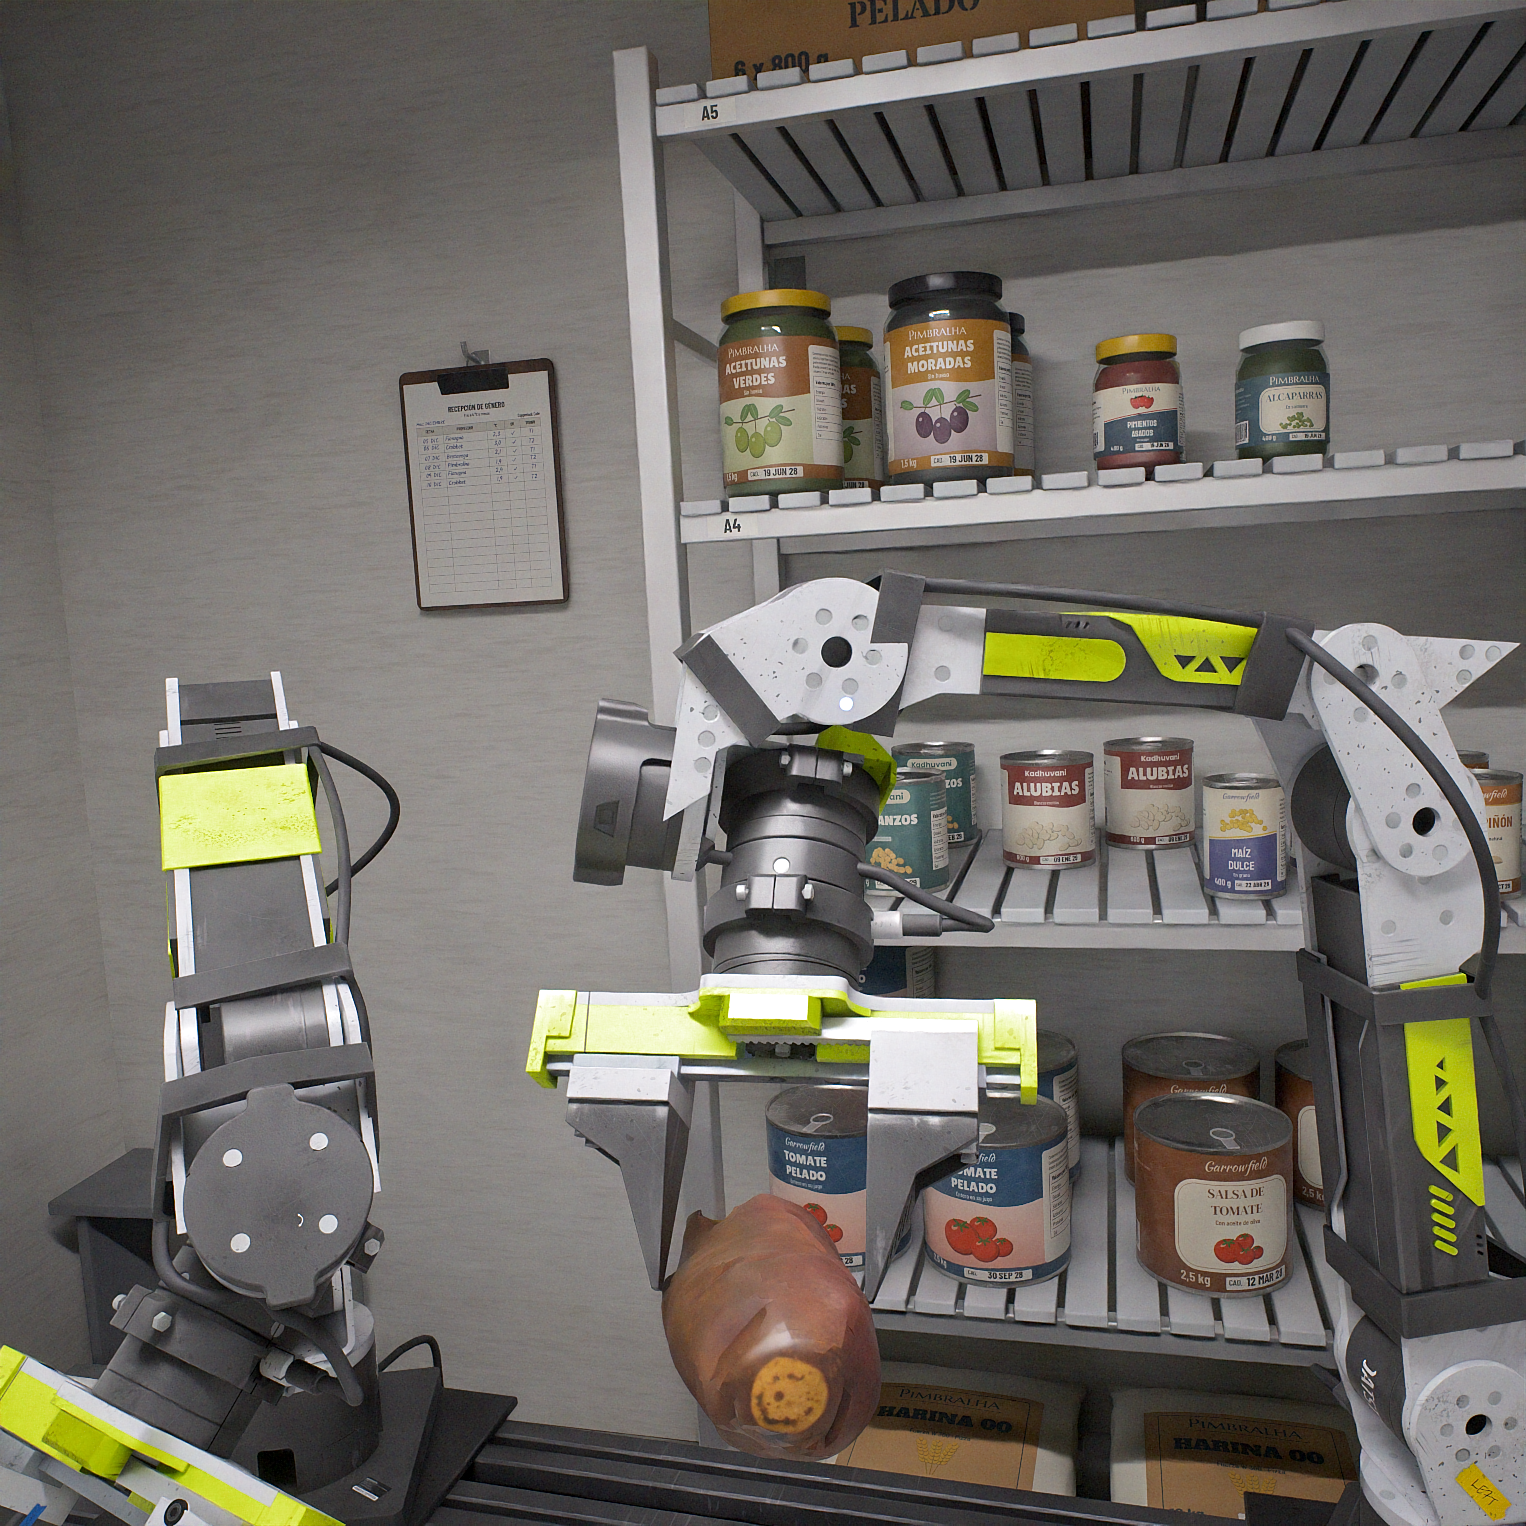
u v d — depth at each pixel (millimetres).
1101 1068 1690
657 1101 468
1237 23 1110
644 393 1268
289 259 1830
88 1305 1879
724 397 1317
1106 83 1239
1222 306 1542
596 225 1716
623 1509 742
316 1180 460
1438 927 535
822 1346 373
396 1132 1964
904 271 1627
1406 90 1297
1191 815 1497
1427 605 1528
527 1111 1904
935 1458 1491
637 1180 460
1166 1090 1483
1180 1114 1372
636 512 1751
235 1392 481
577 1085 473
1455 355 1489
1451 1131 542
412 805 1889
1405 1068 537
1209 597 1586
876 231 1599
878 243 1630
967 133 1353
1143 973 1662
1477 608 1516
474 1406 837
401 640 1860
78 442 1951
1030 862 1413
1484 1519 562
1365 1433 624
